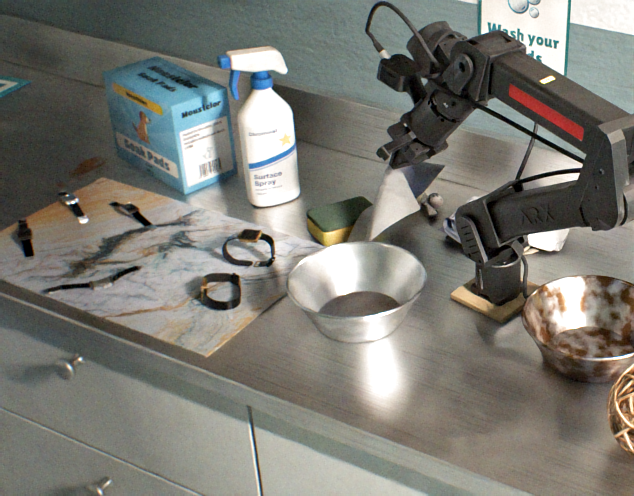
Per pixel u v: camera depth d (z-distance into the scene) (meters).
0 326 1.459
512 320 1.372
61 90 1.949
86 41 1.931
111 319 1.336
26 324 1.427
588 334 1.344
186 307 1.365
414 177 1.491
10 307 1.384
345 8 1.662
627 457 1.156
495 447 1.162
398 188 1.440
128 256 1.465
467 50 1.240
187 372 1.273
